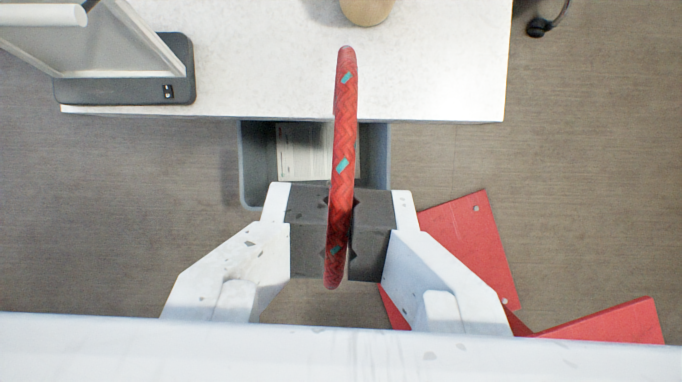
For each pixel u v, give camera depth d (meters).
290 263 0.090
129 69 0.462
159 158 1.242
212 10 0.484
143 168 1.245
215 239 1.285
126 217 1.264
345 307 1.334
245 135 0.986
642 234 1.338
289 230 0.083
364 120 0.552
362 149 1.257
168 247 1.283
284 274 0.088
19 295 1.286
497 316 0.065
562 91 1.261
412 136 1.263
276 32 0.490
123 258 1.282
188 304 0.062
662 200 1.324
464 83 0.508
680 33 1.250
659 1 1.234
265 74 0.497
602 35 1.241
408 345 0.051
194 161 1.248
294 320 1.334
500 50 0.504
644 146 1.296
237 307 0.062
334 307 1.333
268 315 1.328
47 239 1.264
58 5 0.266
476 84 0.508
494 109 0.514
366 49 0.497
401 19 0.494
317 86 0.501
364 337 0.052
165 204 1.263
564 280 1.350
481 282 0.071
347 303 1.333
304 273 0.092
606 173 1.304
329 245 0.097
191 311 0.061
